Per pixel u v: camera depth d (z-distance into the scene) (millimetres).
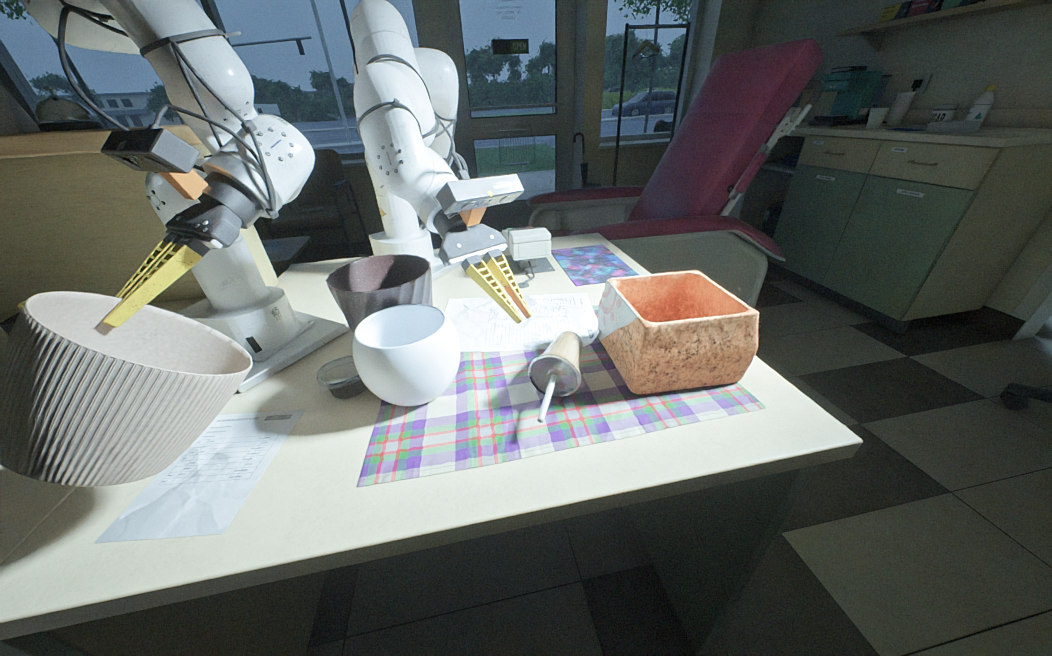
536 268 907
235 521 374
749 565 622
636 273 859
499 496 386
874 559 1005
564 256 975
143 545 357
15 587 329
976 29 1797
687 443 434
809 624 889
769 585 963
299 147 445
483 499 383
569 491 387
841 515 1113
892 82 2159
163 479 422
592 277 850
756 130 1369
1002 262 1765
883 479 1209
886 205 1827
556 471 409
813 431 441
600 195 1908
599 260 939
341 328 678
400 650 881
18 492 416
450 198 430
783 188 2760
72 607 316
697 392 507
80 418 281
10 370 272
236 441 467
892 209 1805
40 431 277
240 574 336
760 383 518
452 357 484
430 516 370
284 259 2044
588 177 3415
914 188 1707
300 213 2703
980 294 1858
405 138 454
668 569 925
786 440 431
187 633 535
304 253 3279
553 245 1061
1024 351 1747
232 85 406
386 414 496
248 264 575
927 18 1818
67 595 322
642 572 1002
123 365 281
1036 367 1646
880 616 896
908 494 1161
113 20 414
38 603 318
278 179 434
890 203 1809
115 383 282
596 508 392
